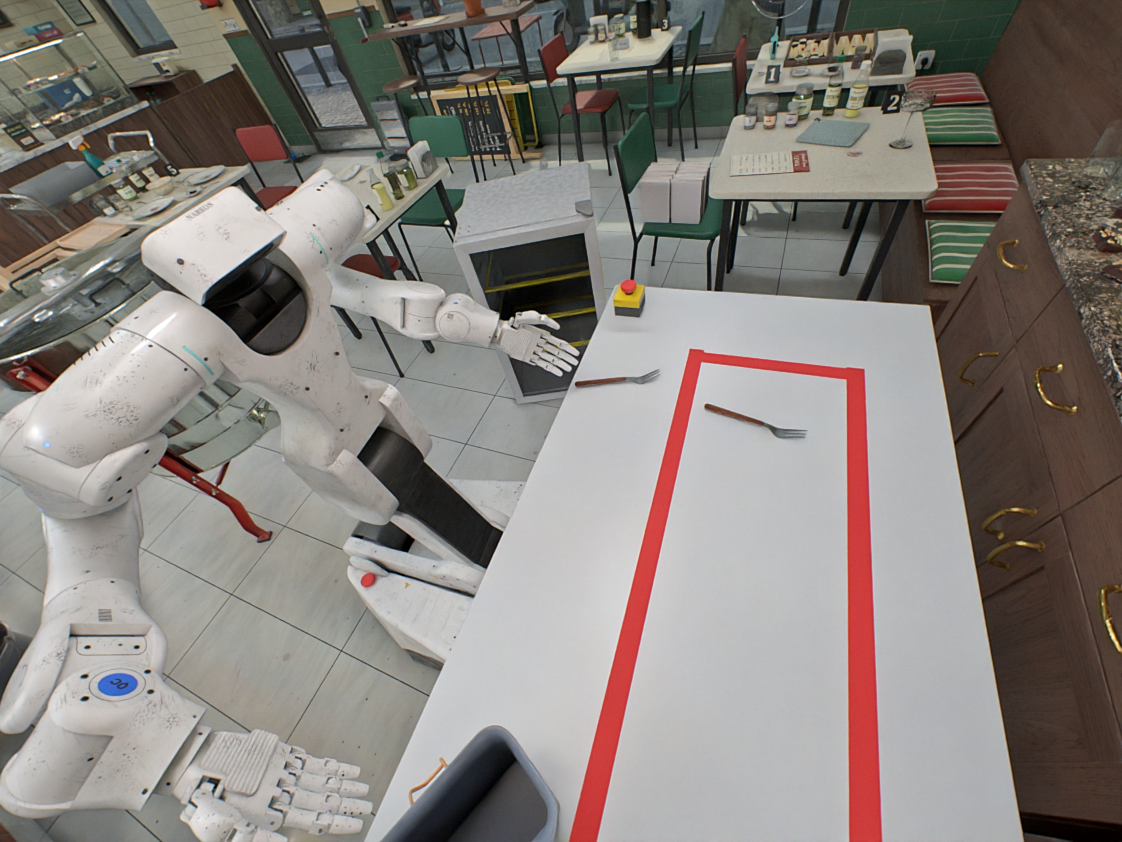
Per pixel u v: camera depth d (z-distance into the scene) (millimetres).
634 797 576
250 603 1726
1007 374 1052
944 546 696
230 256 481
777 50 2422
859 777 550
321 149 5152
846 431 850
